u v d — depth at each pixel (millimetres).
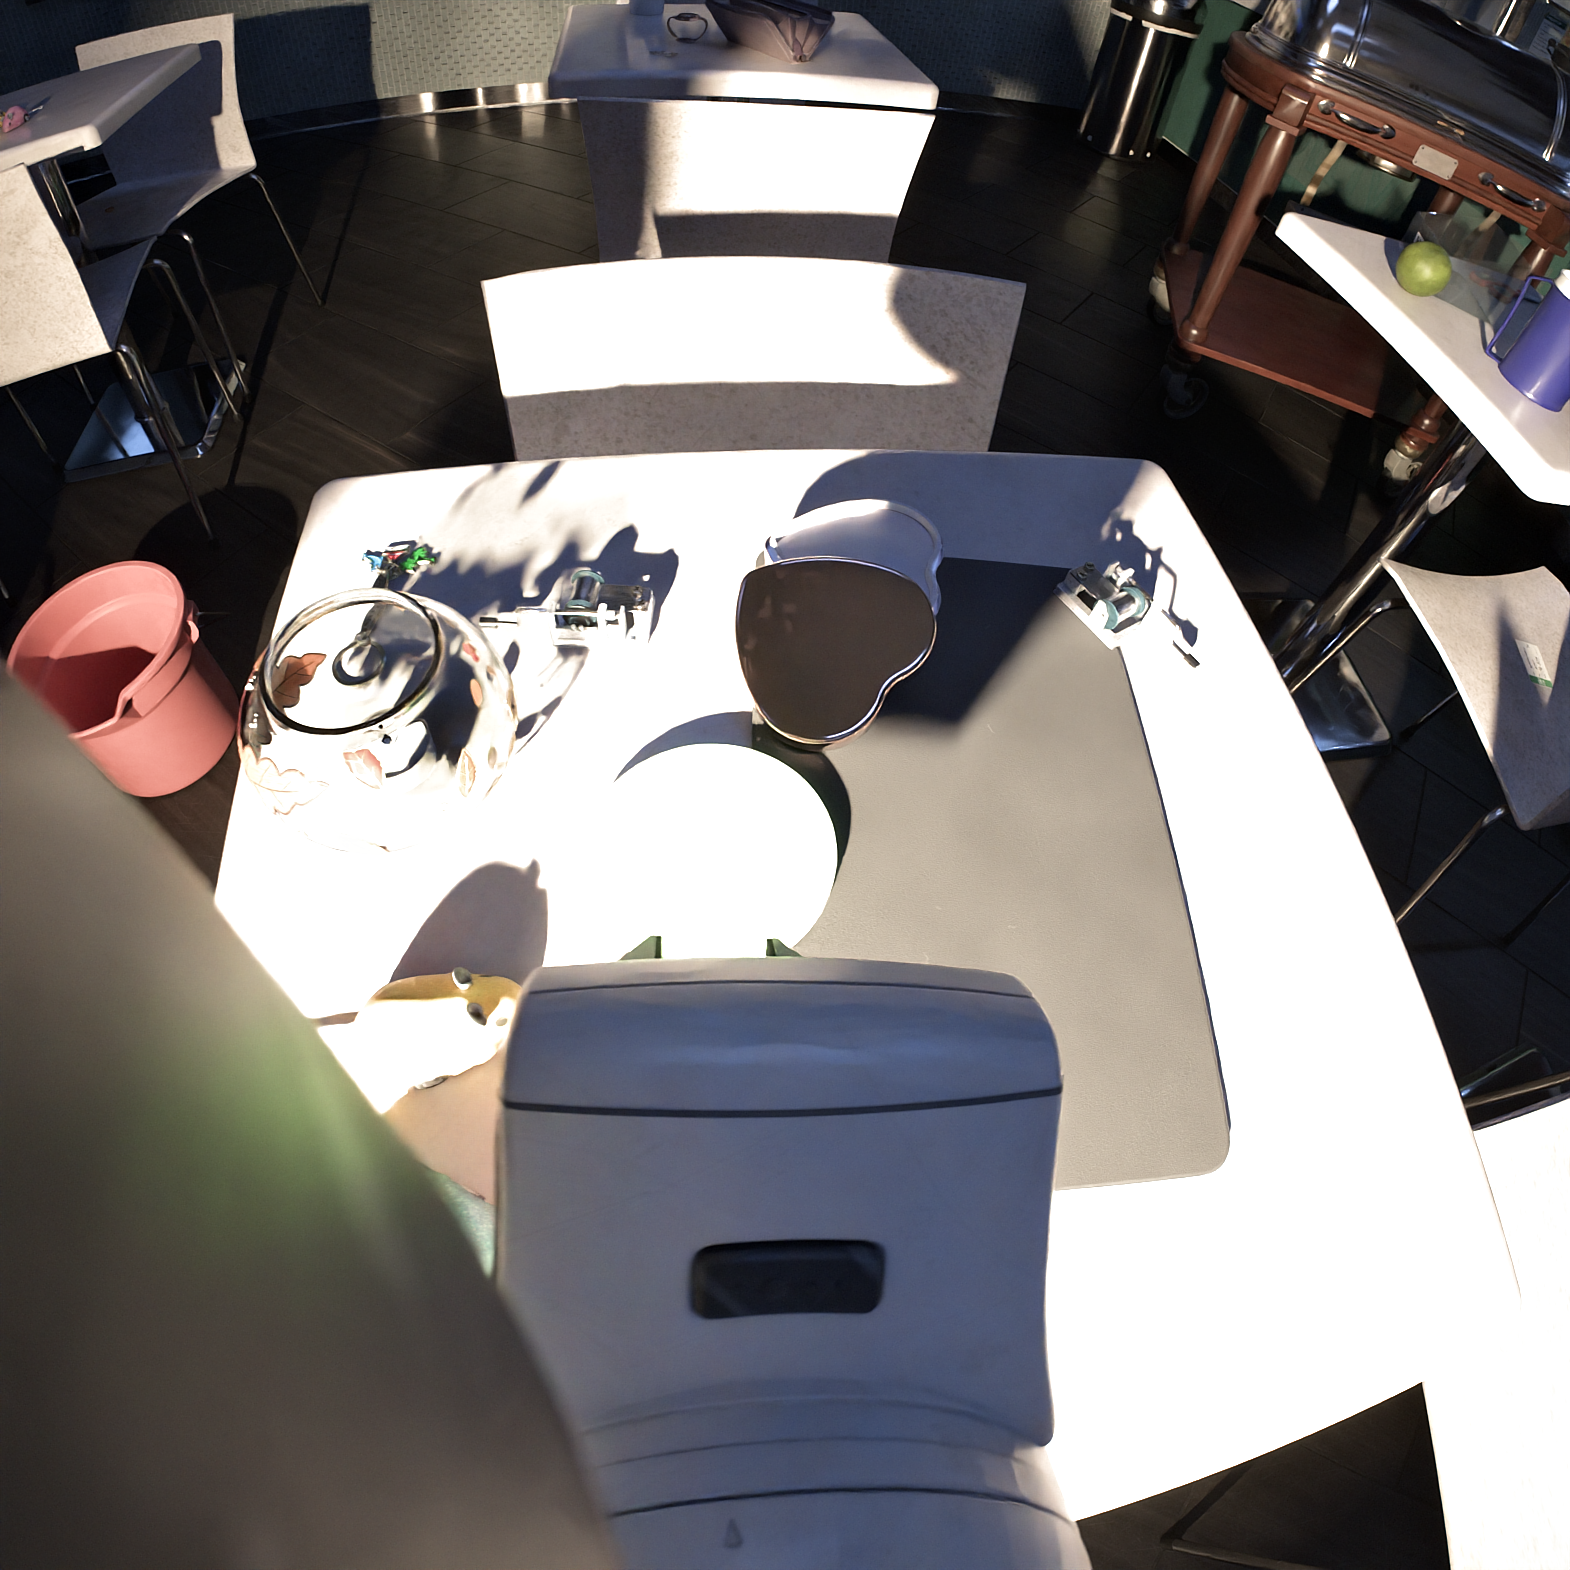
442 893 346
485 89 2774
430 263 2060
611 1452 79
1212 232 2754
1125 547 502
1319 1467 810
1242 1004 351
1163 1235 297
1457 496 1044
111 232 1302
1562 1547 345
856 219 1045
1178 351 1730
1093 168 2973
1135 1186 307
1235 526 1736
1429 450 2087
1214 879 384
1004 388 1914
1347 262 873
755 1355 85
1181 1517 783
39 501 1486
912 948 349
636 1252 84
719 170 944
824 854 357
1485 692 920
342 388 1725
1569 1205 414
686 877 349
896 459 523
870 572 398
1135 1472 248
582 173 2453
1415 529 1111
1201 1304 282
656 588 445
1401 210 2127
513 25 2579
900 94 1049
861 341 673
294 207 2274
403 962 328
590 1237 83
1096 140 3066
